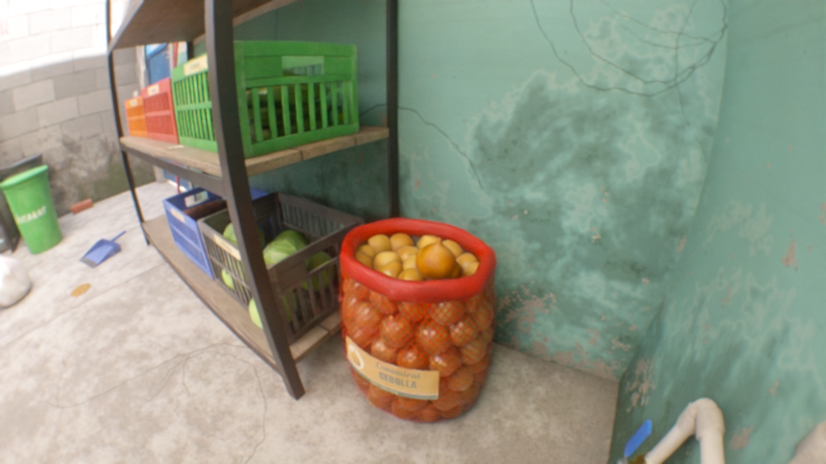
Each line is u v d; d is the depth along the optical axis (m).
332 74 0.664
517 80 0.647
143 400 0.613
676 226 0.555
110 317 0.877
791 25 0.173
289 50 0.551
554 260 0.745
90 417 0.498
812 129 0.162
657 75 0.484
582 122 0.604
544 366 0.834
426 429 0.667
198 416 0.620
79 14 1.419
